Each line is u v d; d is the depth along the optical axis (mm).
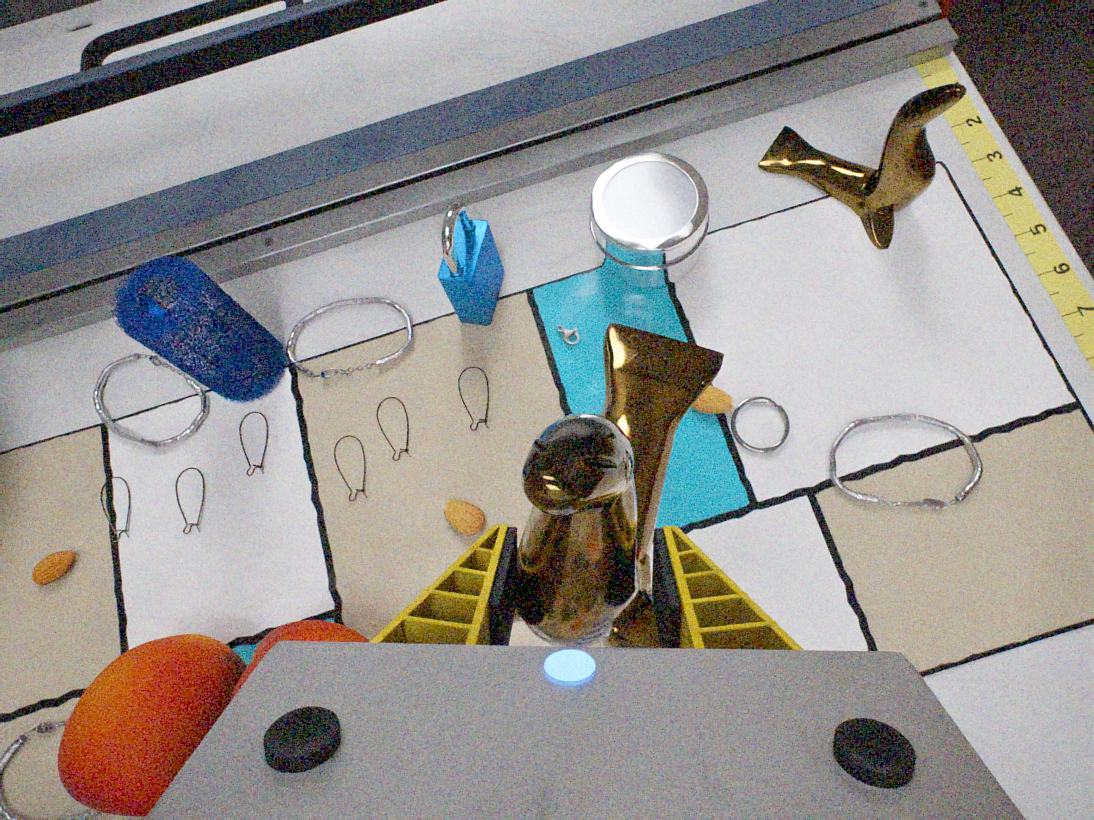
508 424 378
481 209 421
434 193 412
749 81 414
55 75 486
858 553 341
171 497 384
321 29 383
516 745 58
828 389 366
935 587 333
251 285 421
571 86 426
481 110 427
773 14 427
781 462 357
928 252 384
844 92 421
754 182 409
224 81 470
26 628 370
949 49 415
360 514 371
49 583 376
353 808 52
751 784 54
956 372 362
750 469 358
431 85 452
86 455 396
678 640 125
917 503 341
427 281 410
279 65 470
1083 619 323
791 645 108
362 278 415
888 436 356
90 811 336
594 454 90
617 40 449
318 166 426
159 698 289
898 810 51
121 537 380
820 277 385
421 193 413
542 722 61
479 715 62
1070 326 365
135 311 323
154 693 290
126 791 278
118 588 371
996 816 51
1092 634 322
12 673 363
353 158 425
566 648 71
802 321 379
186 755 287
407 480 374
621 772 55
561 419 100
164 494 385
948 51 417
